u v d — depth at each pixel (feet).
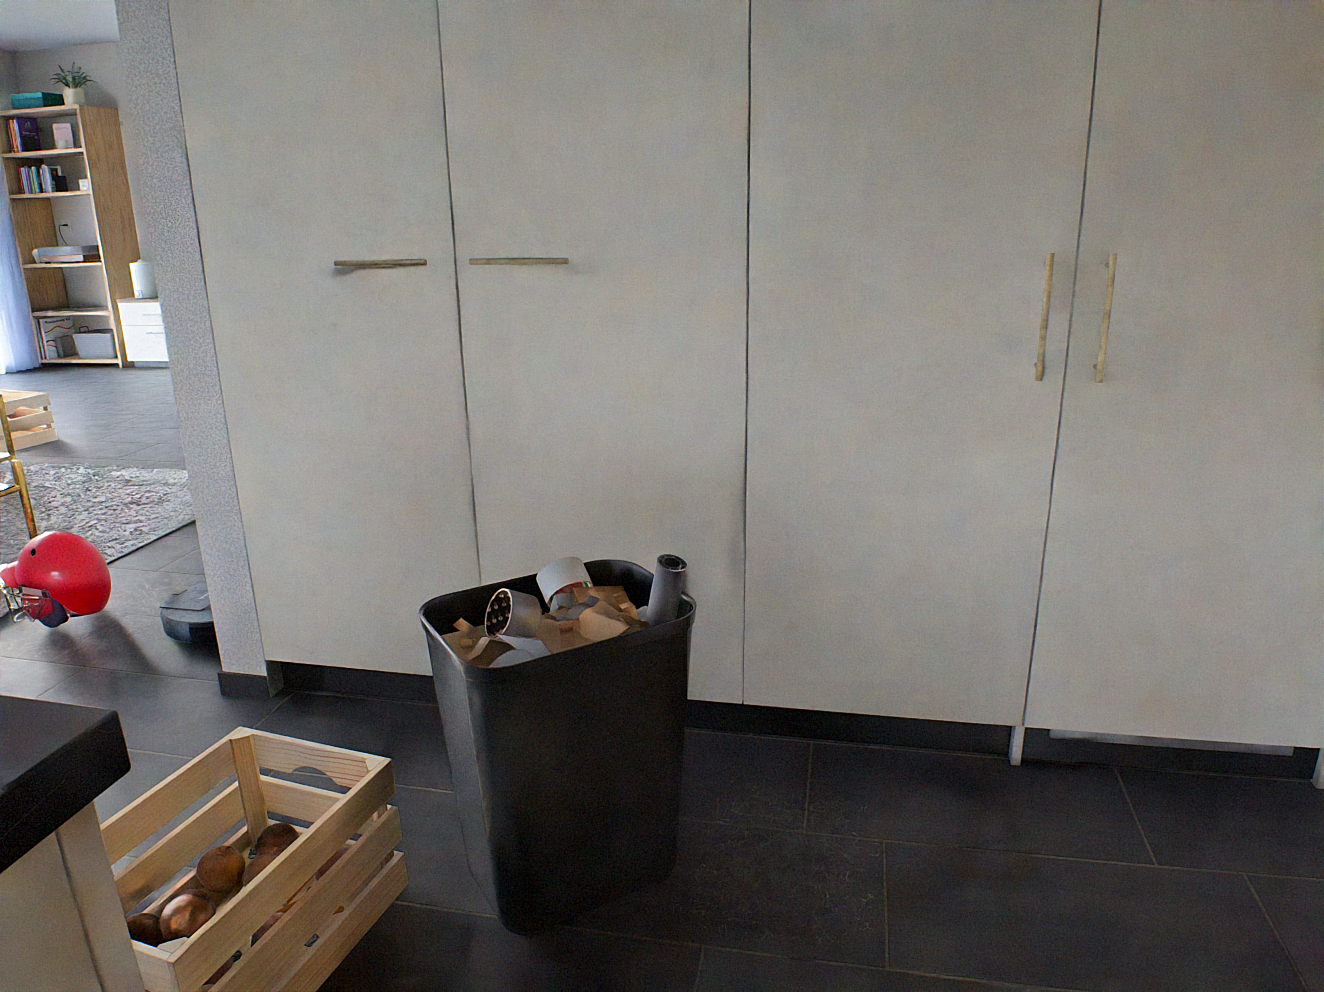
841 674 6.085
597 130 5.345
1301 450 5.106
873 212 5.186
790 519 5.832
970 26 4.804
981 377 5.342
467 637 4.540
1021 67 4.815
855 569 5.847
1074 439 5.342
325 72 5.548
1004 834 5.431
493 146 5.489
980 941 4.629
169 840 4.681
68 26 19.779
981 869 5.145
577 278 5.633
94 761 1.184
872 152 5.091
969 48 4.837
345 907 4.782
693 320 5.573
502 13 5.247
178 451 14.585
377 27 5.407
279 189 5.834
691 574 6.079
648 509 6.000
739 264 5.419
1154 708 5.734
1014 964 4.475
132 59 5.758
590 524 6.113
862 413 5.542
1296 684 5.509
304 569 6.672
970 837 5.414
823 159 5.153
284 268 5.992
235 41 5.597
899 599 5.850
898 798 5.795
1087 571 5.559
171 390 19.750
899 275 5.261
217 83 5.701
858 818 5.613
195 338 6.275
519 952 4.619
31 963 1.162
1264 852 5.186
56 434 15.516
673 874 5.165
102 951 1.285
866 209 5.189
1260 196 4.768
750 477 5.800
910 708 6.062
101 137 21.741
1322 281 4.828
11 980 1.131
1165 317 5.045
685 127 5.245
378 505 6.387
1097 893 4.929
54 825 1.121
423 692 7.008
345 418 6.234
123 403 18.479
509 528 6.240
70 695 7.133
